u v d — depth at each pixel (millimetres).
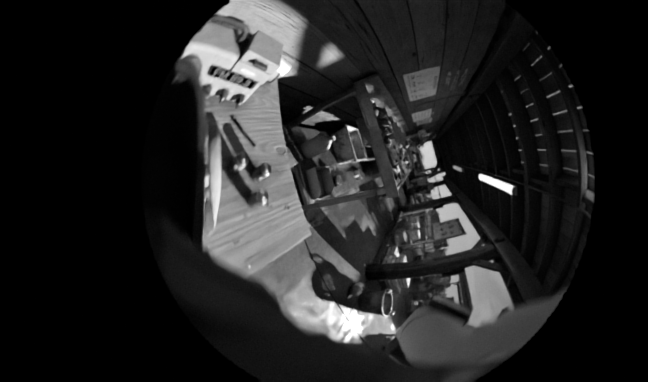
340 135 1660
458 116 2575
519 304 612
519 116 893
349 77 847
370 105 874
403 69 869
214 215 103
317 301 1174
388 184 914
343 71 763
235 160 249
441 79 1072
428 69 891
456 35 485
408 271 1946
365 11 340
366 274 2164
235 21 78
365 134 1544
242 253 247
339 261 1715
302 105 1011
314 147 1190
